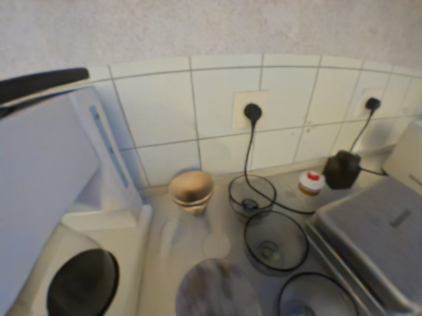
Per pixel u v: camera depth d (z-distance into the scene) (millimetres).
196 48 266
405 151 346
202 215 355
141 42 244
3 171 76
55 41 210
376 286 138
